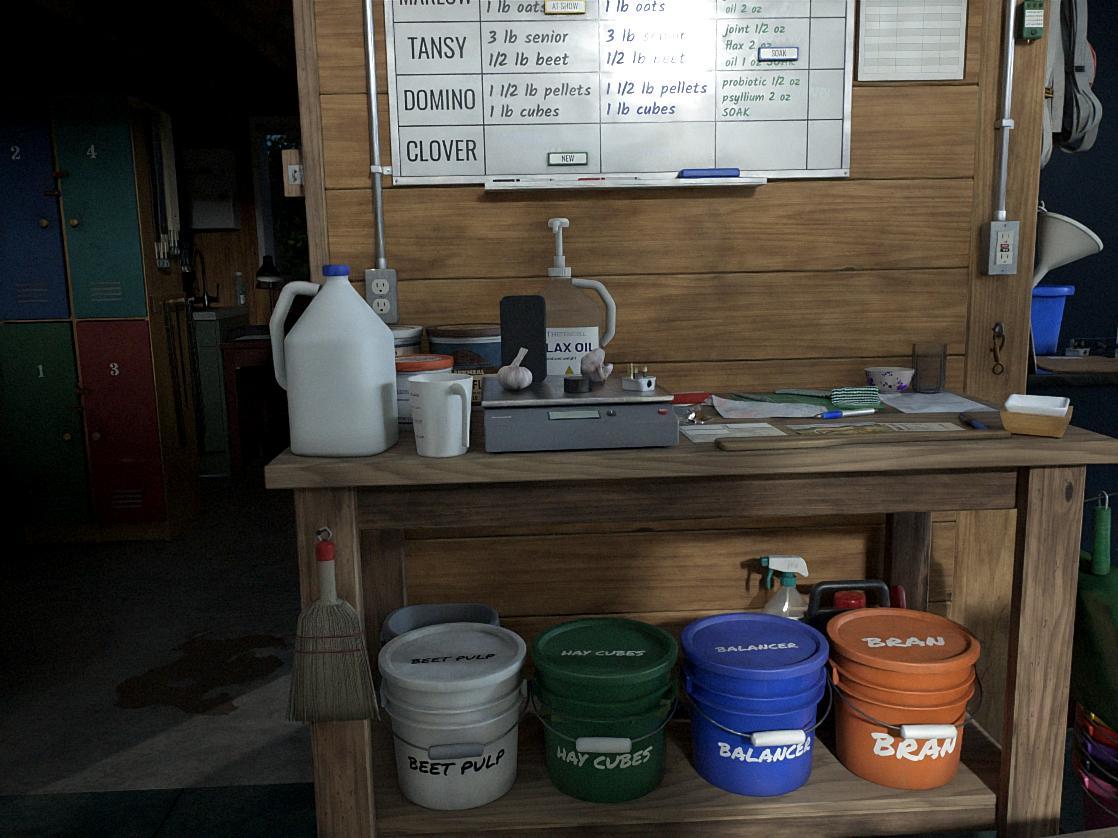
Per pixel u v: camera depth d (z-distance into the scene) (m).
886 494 1.485
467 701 1.529
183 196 4.078
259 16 4.137
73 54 4.792
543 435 1.394
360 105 1.870
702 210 1.933
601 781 1.570
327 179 1.891
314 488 1.405
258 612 3.140
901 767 1.594
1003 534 2.079
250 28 4.273
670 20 1.856
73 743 2.299
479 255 1.929
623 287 1.953
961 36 1.890
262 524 4.206
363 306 1.422
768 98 1.889
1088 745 1.659
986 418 1.617
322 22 1.841
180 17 4.126
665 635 1.675
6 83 3.670
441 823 1.547
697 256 1.949
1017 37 1.887
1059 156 2.599
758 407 1.743
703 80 1.877
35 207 3.709
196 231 5.463
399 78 1.852
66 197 3.708
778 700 1.542
